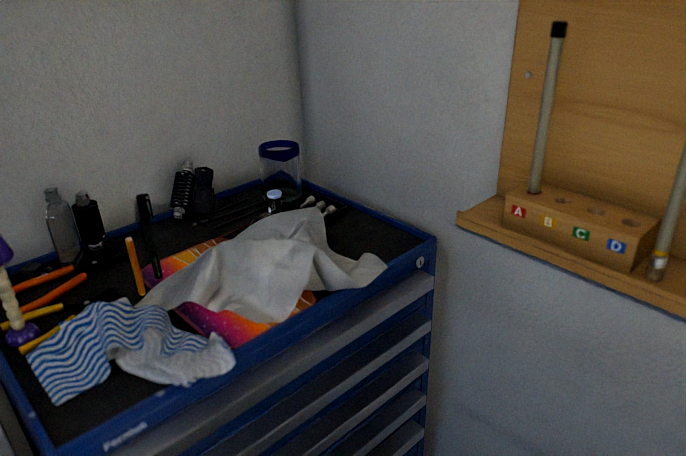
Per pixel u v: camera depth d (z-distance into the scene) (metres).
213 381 0.682
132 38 0.919
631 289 0.664
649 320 0.787
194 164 1.083
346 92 1.095
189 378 0.631
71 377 0.670
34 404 0.637
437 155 0.976
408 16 0.916
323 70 1.124
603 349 0.861
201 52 1.013
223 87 1.069
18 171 0.868
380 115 1.047
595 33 0.694
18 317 0.723
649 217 0.703
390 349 0.886
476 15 0.822
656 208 0.714
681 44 0.629
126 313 0.711
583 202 0.746
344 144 1.157
